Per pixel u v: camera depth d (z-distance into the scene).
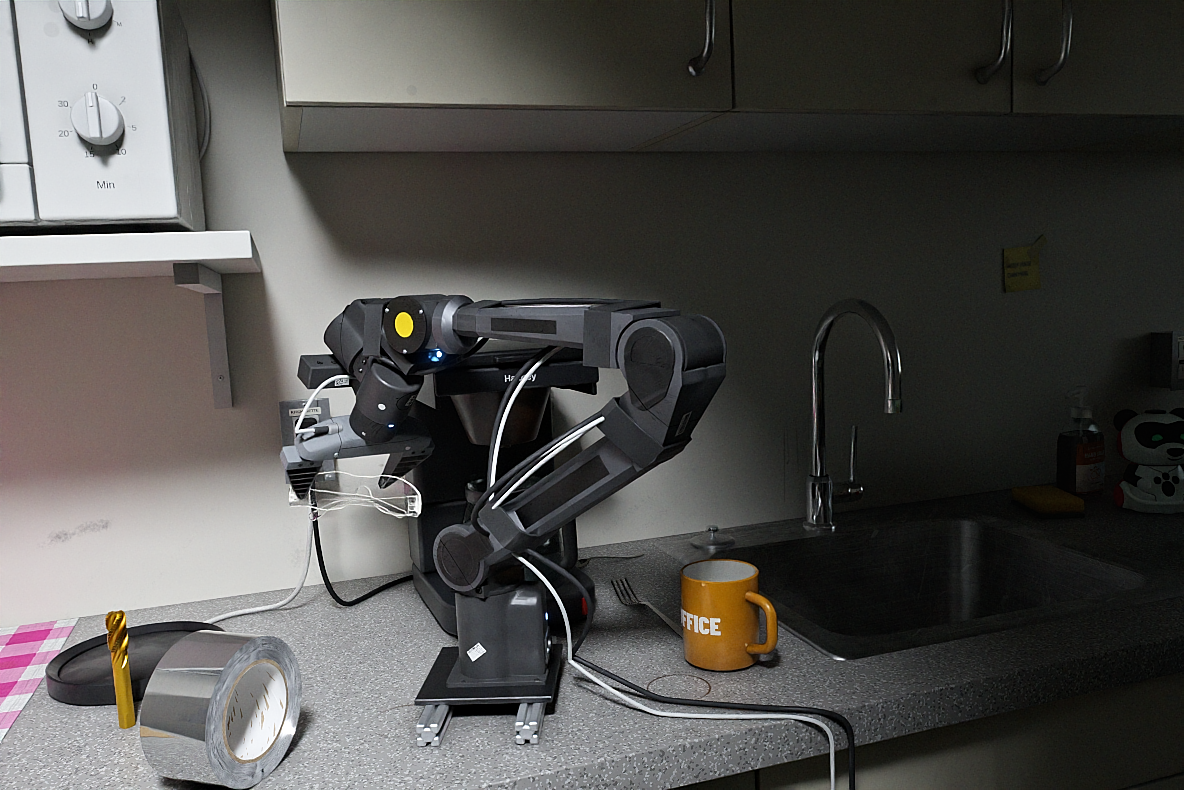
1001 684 0.909
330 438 0.946
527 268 1.356
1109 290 1.702
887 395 1.259
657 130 1.195
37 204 0.819
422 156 1.294
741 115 1.115
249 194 1.228
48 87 0.798
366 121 1.040
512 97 0.992
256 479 1.266
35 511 1.186
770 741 0.832
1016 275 1.630
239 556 1.269
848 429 1.556
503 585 0.890
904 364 1.578
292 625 1.142
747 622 0.941
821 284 1.512
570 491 0.803
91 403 1.194
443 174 1.305
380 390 0.913
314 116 0.997
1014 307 1.639
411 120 1.046
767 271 1.479
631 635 1.056
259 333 1.249
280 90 1.042
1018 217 1.622
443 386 1.002
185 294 1.216
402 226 1.294
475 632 0.878
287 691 0.807
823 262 1.510
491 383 1.021
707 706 0.868
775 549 1.391
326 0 0.925
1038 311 1.656
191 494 1.242
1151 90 1.264
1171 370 1.703
